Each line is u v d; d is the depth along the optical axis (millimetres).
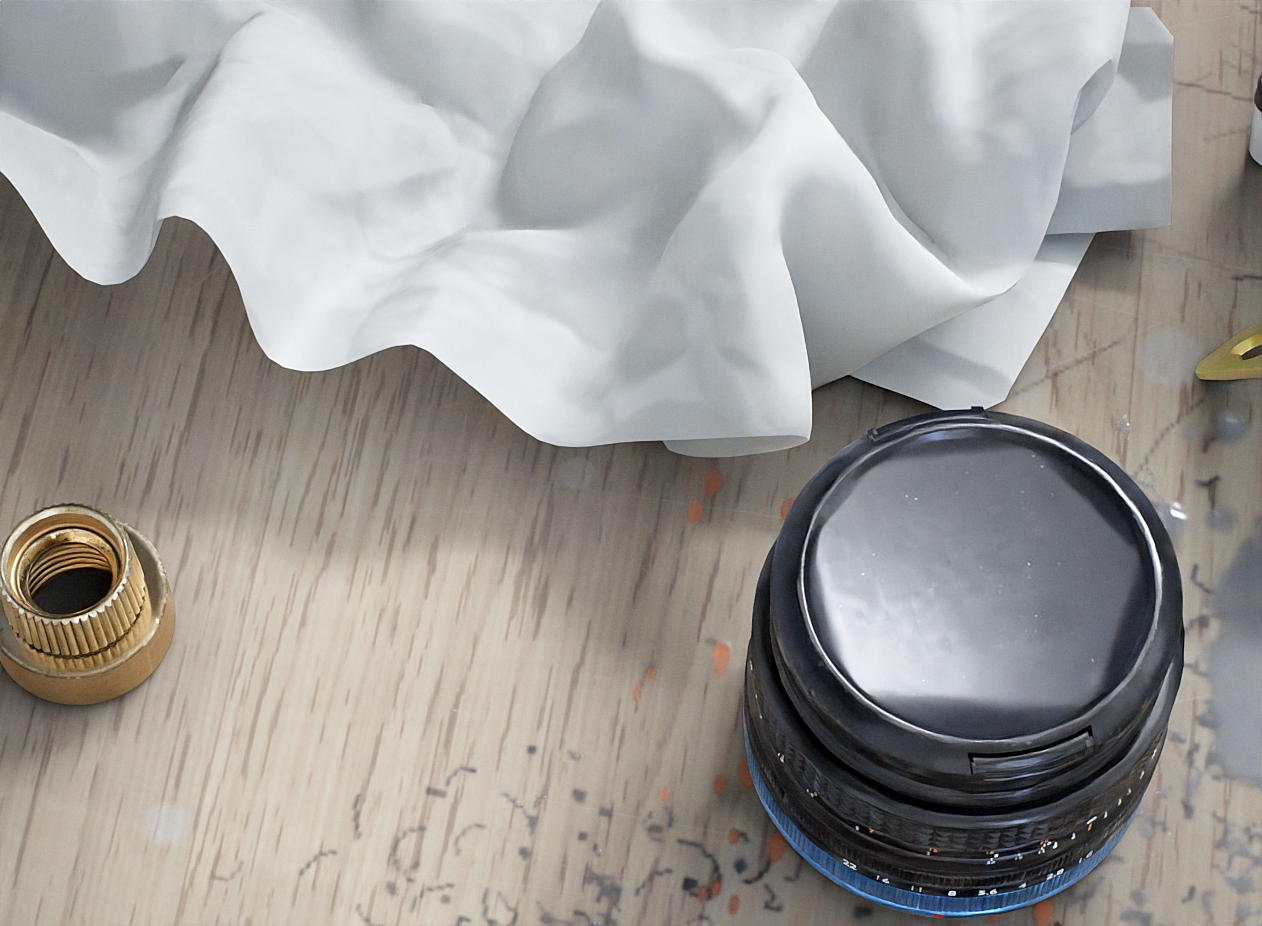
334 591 522
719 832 501
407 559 525
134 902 495
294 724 510
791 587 460
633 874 497
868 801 460
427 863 498
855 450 472
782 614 459
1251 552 525
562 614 520
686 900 495
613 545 527
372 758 507
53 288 552
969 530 465
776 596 460
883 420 539
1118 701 451
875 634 457
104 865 498
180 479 533
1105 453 536
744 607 521
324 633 518
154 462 534
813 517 465
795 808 479
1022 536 465
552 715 511
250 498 531
